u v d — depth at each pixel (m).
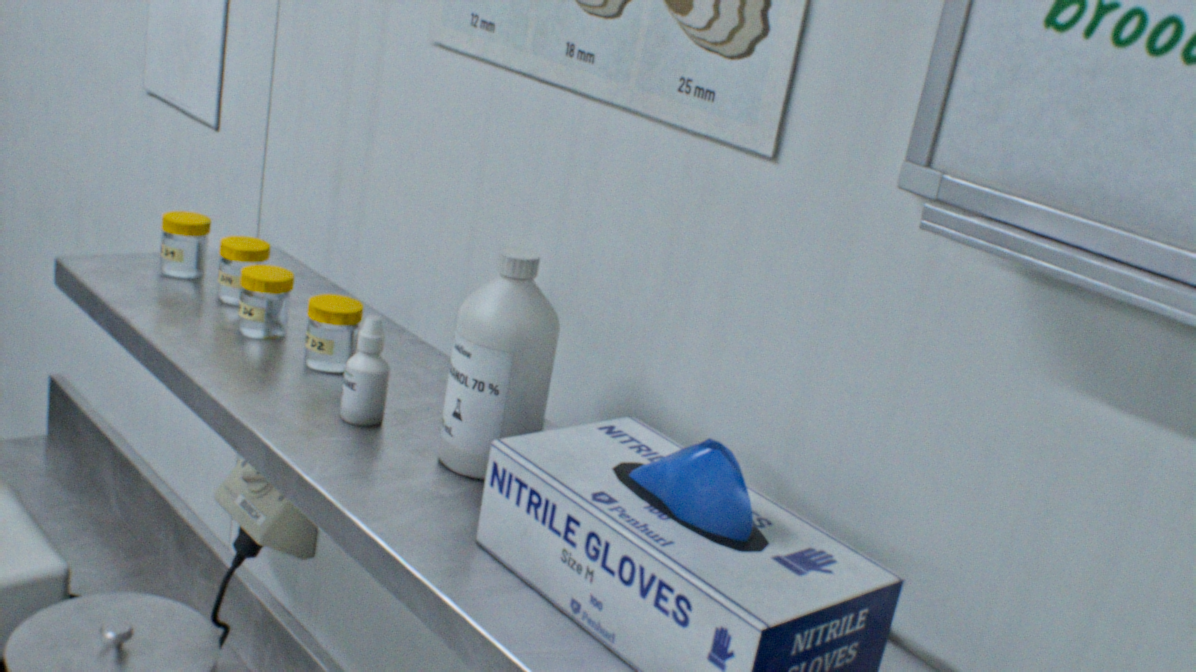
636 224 0.967
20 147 2.012
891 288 0.798
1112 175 0.672
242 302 1.116
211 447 1.573
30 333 2.052
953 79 0.738
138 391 1.733
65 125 1.856
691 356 0.935
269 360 1.083
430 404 1.053
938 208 0.681
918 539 0.799
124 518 1.758
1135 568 0.694
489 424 0.918
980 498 0.763
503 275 0.912
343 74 1.266
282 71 1.359
